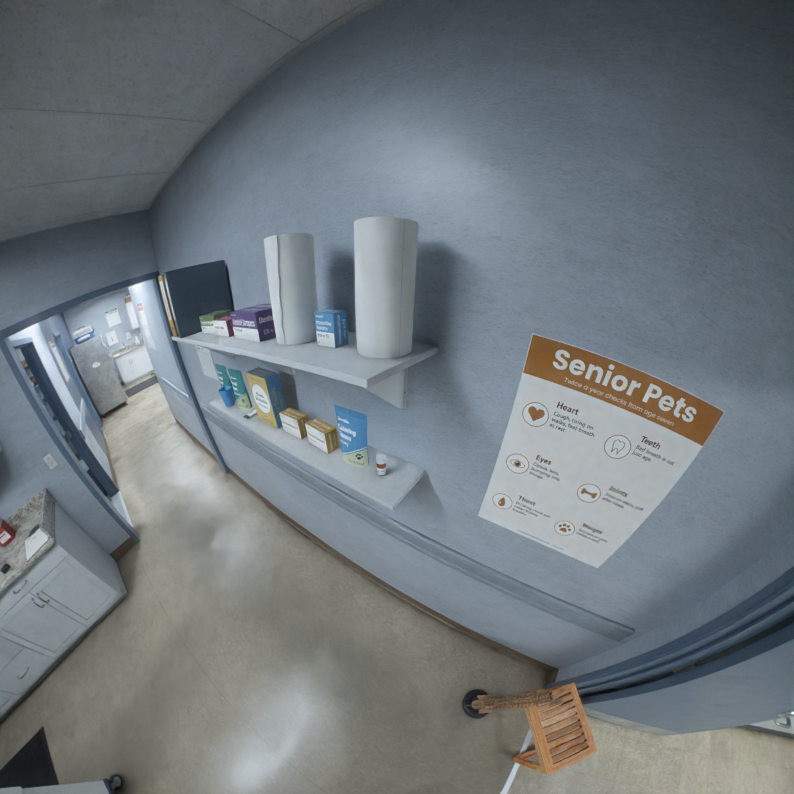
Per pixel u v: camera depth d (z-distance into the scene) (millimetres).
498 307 502
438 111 272
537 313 468
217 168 530
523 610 1101
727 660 396
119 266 929
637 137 166
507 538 887
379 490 818
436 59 182
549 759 712
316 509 1661
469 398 671
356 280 444
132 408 3761
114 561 1520
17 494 688
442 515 1002
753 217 132
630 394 447
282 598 1679
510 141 273
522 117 230
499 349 557
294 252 470
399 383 728
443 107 263
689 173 158
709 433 375
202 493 2341
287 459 1469
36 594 625
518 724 1129
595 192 272
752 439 316
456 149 322
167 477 2454
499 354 563
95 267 781
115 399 3594
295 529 2154
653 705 688
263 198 564
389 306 459
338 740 1033
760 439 302
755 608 326
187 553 1807
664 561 585
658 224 247
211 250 819
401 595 1762
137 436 3041
